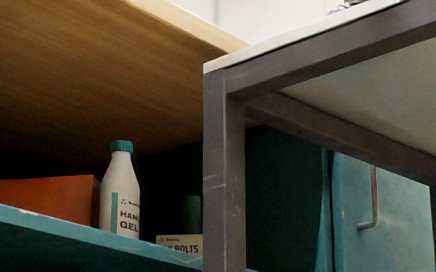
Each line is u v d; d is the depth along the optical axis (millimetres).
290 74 1159
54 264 1205
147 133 1621
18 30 1260
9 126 1591
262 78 1182
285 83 1185
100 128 1599
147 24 1243
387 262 1539
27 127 1595
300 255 1472
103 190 1324
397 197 1607
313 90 1299
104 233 1123
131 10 1207
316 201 1478
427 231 1662
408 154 1498
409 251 1600
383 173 1589
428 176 1532
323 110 1367
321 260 1446
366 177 1545
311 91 1303
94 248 1126
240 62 1215
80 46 1305
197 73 1388
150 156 1725
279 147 1548
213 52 1321
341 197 1477
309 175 1498
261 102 1270
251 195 1560
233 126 1216
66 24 1244
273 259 1501
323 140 1376
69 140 1654
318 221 1467
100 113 1535
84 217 1348
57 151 1707
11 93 1459
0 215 1015
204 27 1299
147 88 1440
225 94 1219
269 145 1562
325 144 1392
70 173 1825
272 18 4490
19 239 1086
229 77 1221
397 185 1616
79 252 1145
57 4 1193
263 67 1185
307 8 4374
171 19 1249
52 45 1302
